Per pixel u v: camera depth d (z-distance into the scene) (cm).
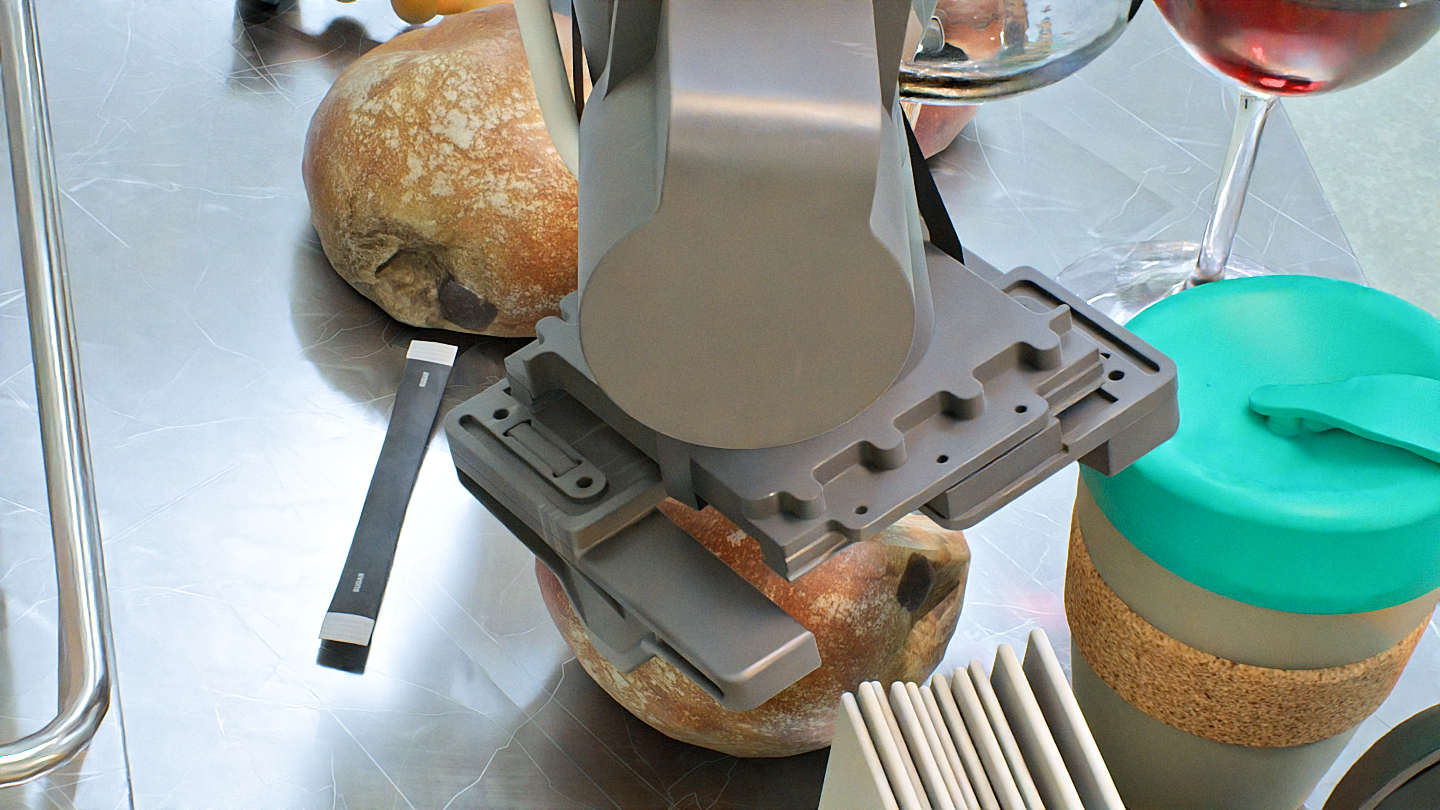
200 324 99.6
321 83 107.4
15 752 68.9
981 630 94.7
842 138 63.2
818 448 74.8
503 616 93.3
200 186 103.6
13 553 79.9
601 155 66.5
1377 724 93.9
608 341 65.5
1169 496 82.5
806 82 63.7
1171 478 82.4
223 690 90.5
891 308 65.1
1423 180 246.4
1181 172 108.8
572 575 83.9
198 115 105.8
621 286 64.7
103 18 108.5
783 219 63.8
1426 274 239.5
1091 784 75.5
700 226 63.9
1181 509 82.4
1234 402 85.7
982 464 75.0
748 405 66.5
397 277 99.6
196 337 99.3
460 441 79.3
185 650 91.3
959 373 75.8
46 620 78.6
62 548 72.8
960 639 94.4
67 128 104.8
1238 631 83.9
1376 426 83.0
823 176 63.3
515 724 90.7
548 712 91.1
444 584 93.8
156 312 99.8
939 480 74.4
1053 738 77.3
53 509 73.7
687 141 63.0
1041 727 76.0
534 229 97.7
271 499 95.3
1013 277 80.4
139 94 106.2
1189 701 86.0
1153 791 89.5
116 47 107.6
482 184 97.7
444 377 98.5
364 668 91.5
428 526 95.2
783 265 64.5
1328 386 84.7
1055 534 97.5
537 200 97.6
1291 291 87.4
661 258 64.3
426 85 98.6
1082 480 86.3
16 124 81.7
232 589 92.9
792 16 65.0
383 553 93.5
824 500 74.1
